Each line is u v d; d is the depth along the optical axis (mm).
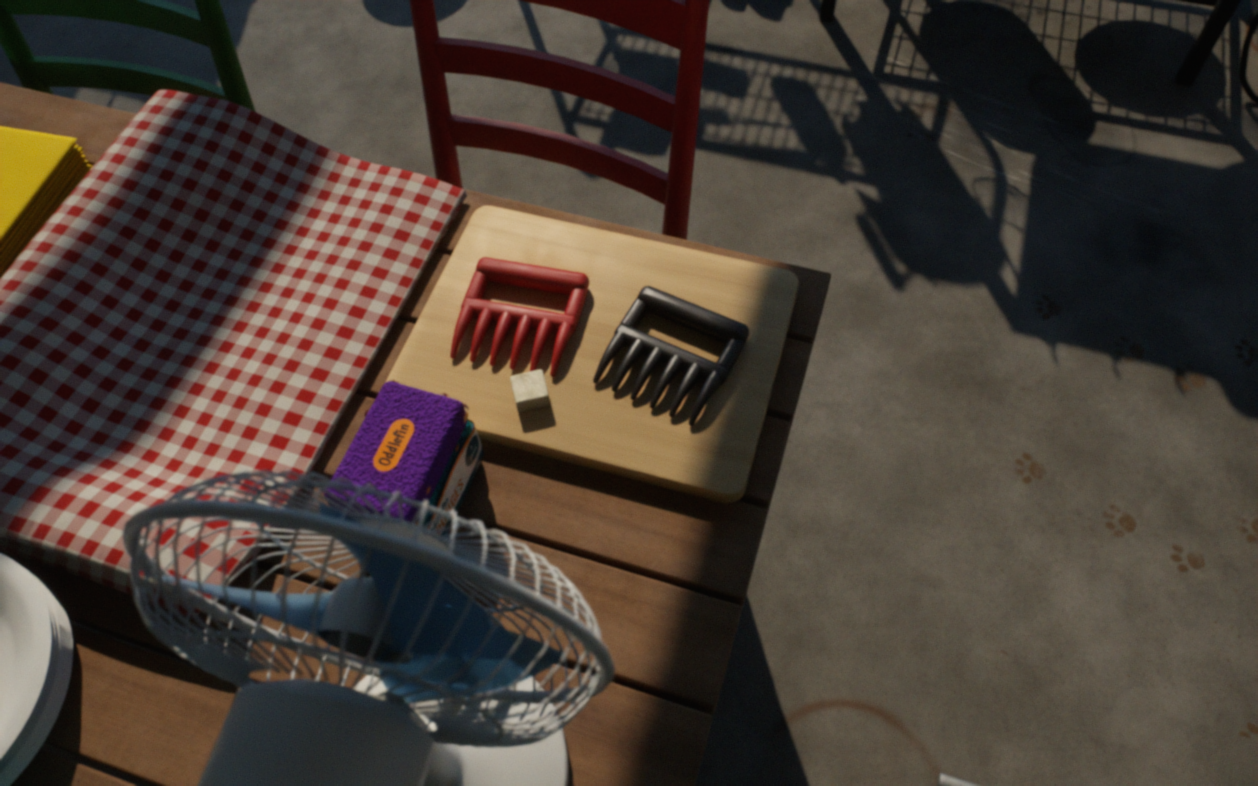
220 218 982
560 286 911
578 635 460
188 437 860
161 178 975
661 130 2135
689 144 1147
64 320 890
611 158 1231
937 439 1697
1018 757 1408
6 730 689
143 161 980
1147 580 1548
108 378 884
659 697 759
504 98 2204
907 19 2319
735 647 1507
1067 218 1965
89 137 1090
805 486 1654
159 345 914
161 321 928
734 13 2348
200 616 782
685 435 838
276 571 819
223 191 989
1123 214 1967
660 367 877
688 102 1103
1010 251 1922
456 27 2347
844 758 1414
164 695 748
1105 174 2028
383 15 2379
